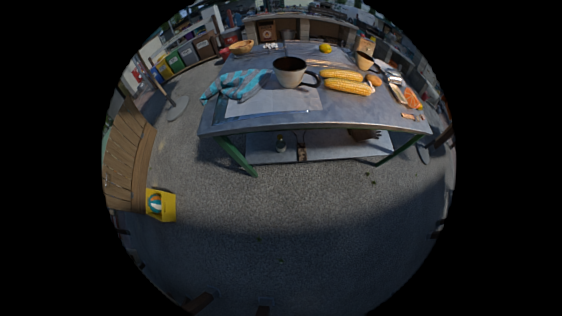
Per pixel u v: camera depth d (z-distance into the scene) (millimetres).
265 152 810
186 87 1653
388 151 759
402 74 1616
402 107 372
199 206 1004
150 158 1231
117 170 499
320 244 855
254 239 902
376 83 383
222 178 1082
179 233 906
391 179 966
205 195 1037
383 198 918
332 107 368
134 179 862
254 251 865
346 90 373
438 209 618
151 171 1160
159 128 1396
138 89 2251
